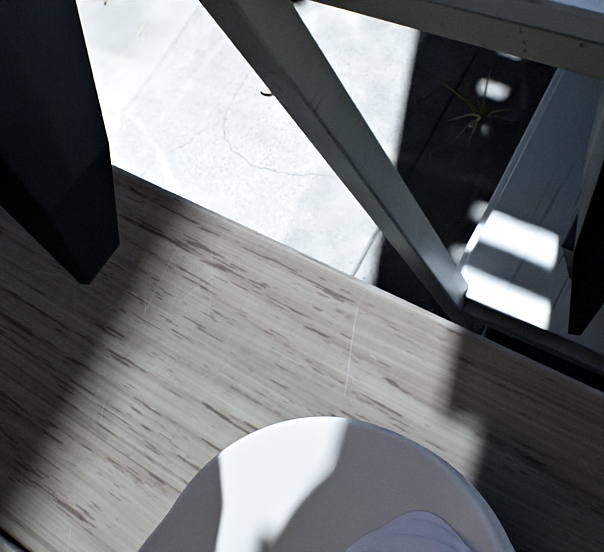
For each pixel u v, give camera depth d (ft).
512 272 2.804
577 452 0.780
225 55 4.435
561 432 0.790
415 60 4.021
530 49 0.973
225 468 0.570
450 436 0.825
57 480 0.965
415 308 0.878
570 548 0.758
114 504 0.930
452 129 3.843
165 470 0.921
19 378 1.027
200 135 4.335
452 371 0.843
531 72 3.791
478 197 3.698
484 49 3.908
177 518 0.572
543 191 2.851
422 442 0.832
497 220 2.877
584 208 0.297
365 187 1.914
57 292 1.046
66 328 1.025
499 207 2.888
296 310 0.924
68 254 0.391
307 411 0.884
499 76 3.839
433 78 3.956
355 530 0.527
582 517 0.762
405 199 2.103
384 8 1.053
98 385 0.984
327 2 1.116
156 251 1.013
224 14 1.327
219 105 4.350
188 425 0.928
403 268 3.721
